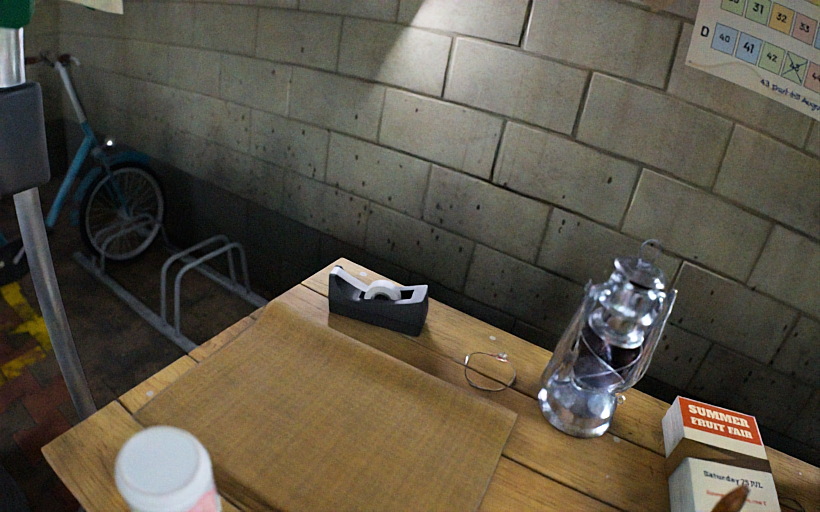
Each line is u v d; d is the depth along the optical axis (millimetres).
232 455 493
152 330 1767
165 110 2076
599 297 542
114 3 442
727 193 1052
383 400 610
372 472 510
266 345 662
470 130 1374
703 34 936
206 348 643
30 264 559
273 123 1752
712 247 1122
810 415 1077
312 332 685
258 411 559
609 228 1268
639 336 549
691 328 1227
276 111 1722
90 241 1884
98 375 1504
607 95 1133
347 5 1410
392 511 469
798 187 938
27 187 499
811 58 803
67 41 2405
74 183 2776
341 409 585
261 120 1778
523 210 1383
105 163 1808
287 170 1808
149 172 2068
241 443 511
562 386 617
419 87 1403
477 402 608
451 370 687
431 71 1363
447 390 620
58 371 1468
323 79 1565
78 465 434
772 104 909
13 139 457
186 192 2206
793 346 1065
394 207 1614
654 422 635
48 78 2507
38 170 505
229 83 1795
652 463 565
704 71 977
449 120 1395
